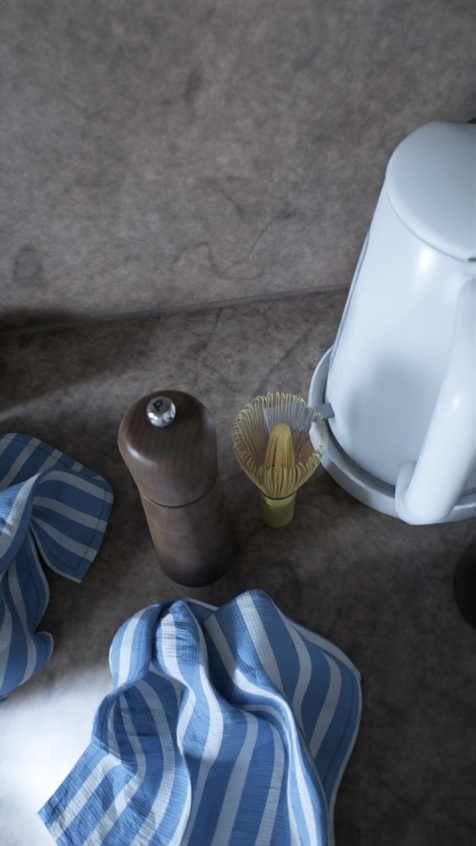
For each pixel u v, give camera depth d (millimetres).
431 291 286
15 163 409
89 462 465
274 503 394
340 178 452
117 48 357
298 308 538
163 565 395
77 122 391
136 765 338
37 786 351
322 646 363
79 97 378
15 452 469
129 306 534
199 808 337
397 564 410
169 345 523
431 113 418
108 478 457
